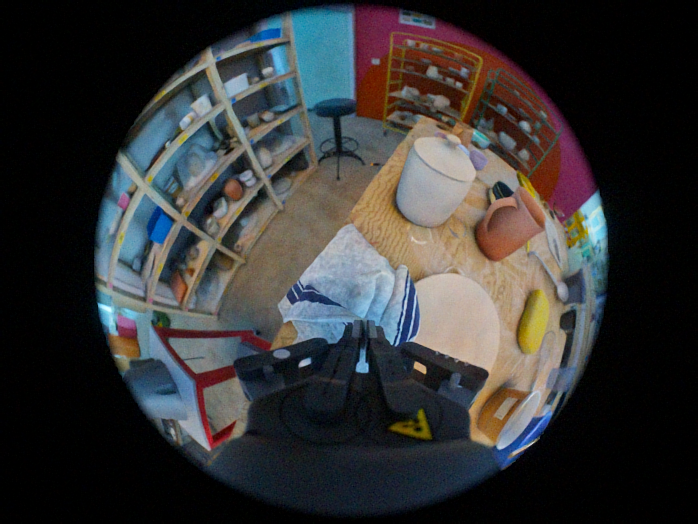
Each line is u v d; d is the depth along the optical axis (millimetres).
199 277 820
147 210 403
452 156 187
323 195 1507
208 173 619
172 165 466
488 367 204
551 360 167
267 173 1045
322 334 238
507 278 300
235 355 1024
